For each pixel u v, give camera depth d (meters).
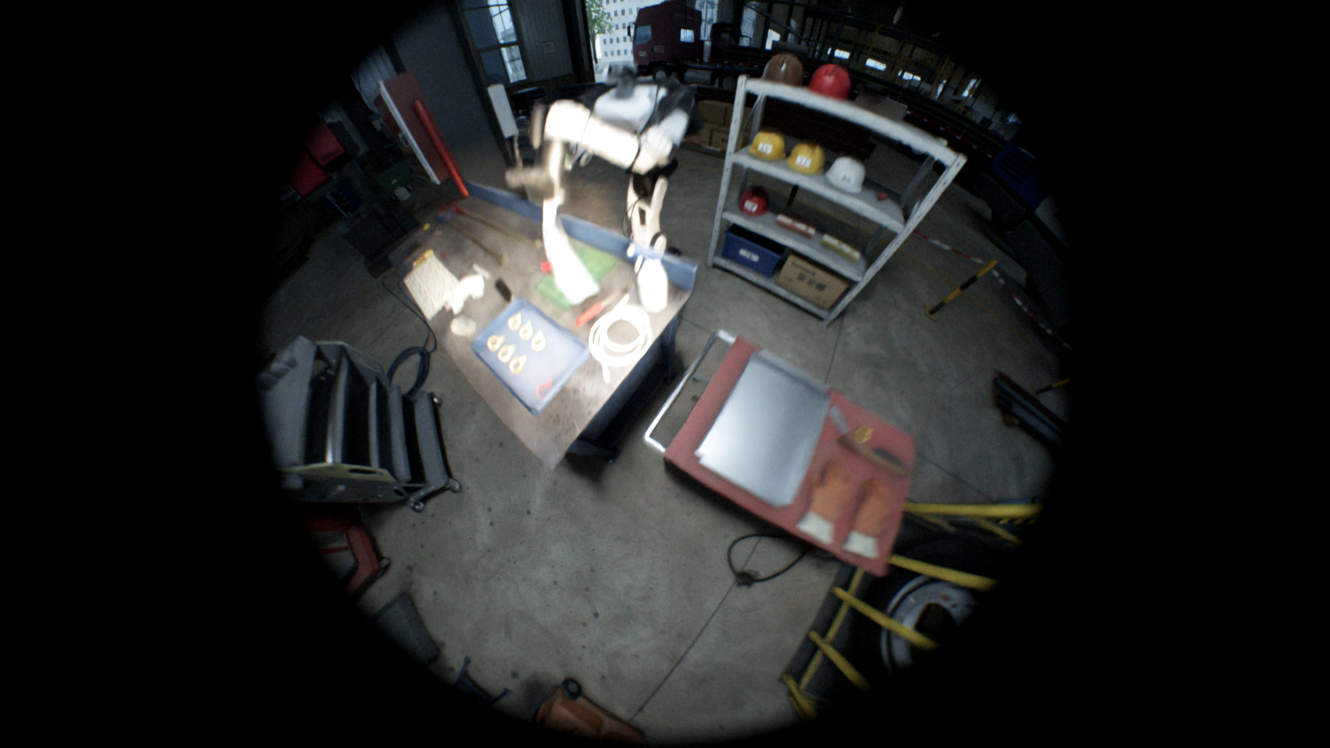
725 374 0.731
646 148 0.557
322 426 0.648
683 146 3.702
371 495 0.744
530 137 0.437
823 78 0.741
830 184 1.101
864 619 0.720
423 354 1.632
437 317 0.826
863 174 1.028
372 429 0.860
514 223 1.141
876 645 0.567
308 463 0.544
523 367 0.719
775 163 1.192
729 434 0.636
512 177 0.454
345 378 0.788
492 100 1.389
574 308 0.842
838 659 0.552
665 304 0.833
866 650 0.579
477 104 1.405
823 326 1.811
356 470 0.739
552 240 0.620
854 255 1.368
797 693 0.536
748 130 3.304
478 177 1.821
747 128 3.284
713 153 3.534
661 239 1.307
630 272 0.931
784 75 0.818
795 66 0.782
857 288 1.391
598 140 0.498
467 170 1.695
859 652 0.596
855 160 1.004
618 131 0.746
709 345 0.806
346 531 0.760
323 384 0.752
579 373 0.718
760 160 1.200
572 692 0.589
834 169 1.094
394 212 2.766
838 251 1.401
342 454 0.586
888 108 0.672
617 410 1.138
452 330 0.770
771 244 1.969
